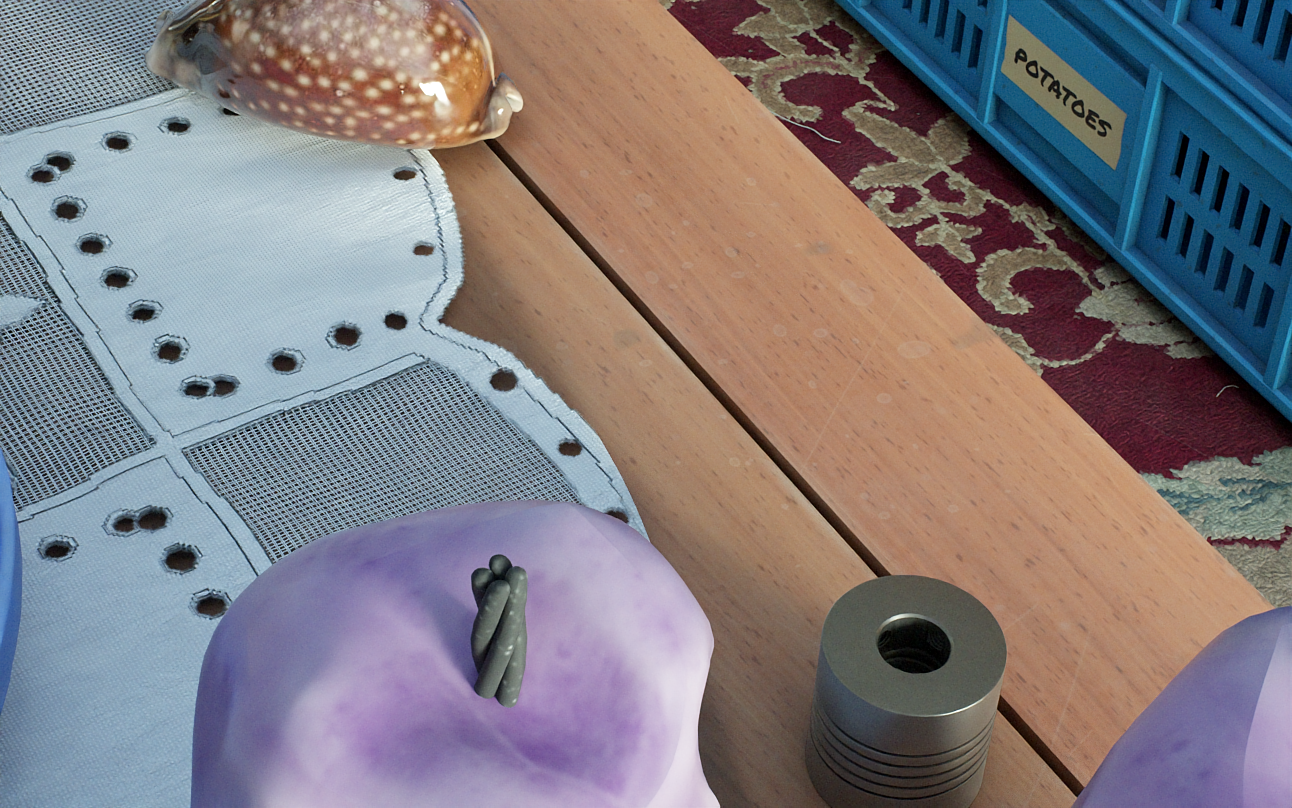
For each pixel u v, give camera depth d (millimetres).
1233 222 1267
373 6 580
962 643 474
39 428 541
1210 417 1285
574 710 359
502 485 531
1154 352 1313
